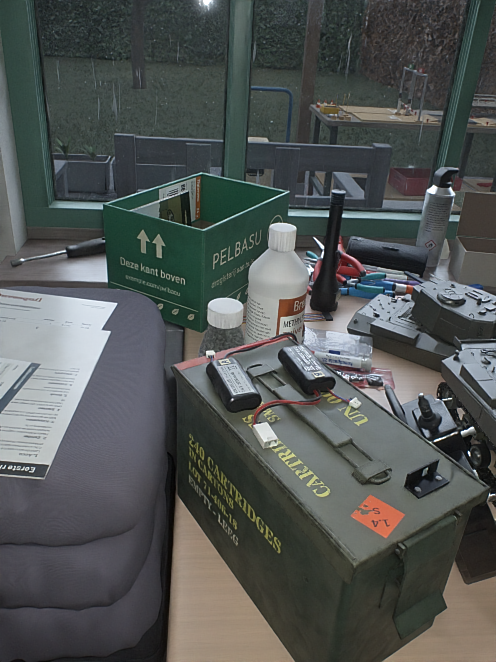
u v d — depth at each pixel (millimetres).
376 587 460
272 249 803
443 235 1396
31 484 615
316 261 1317
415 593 470
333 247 1121
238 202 1294
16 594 692
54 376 745
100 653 790
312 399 563
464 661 549
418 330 1035
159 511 912
